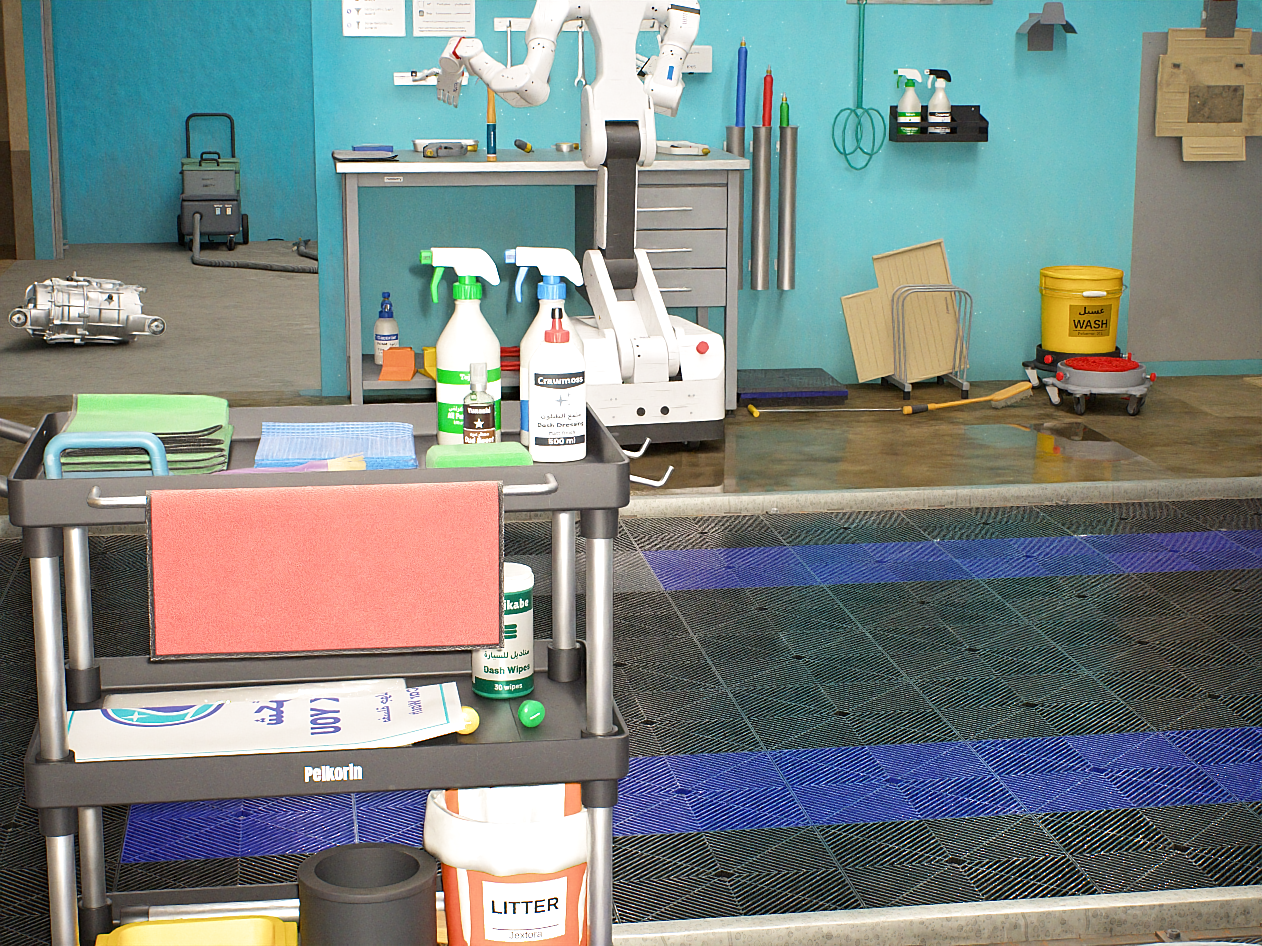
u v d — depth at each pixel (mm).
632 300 7657
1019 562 5770
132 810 4003
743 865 3754
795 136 8162
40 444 2828
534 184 7529
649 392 7089
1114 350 8321
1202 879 3708
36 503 2530
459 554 2538
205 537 2488
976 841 3870
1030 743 4386
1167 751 4328
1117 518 6260
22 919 3527
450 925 2855
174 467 2726
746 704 4605
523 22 8018
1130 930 3508
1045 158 8434
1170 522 6213
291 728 2849
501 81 7073
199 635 2511
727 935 3401
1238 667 4878
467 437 2843
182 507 2478
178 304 10574
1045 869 3748
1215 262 8628
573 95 8106
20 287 11156
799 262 8371
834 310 8432
